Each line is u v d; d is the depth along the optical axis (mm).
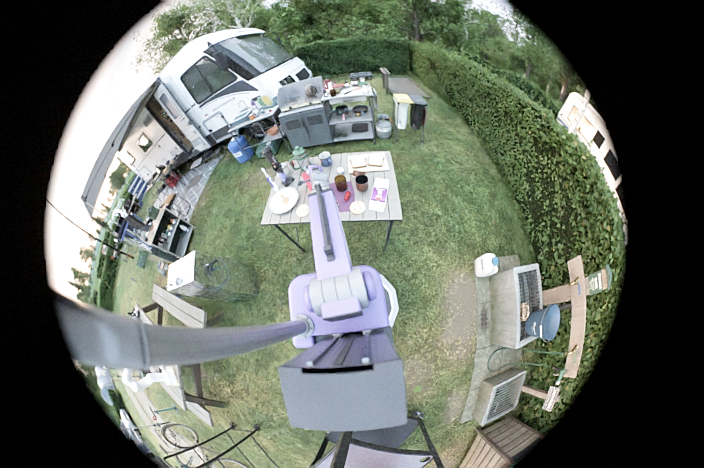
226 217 2140
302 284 584
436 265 1366
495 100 1036
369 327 482
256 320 1465
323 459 343
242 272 1453
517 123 863
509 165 1248
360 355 269
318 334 501
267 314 1474
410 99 1547
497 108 1098
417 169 1852
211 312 1565
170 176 3063
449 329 1105
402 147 2053
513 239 1216
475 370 837
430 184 1728
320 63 3577
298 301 560
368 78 3611
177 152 2666
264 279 1639
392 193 956
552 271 637
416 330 1176
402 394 174
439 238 1464
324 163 1119
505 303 854
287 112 1788
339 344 394
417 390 921
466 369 880
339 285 379
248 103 2015
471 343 981
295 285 587
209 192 2555
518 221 1261
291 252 1702
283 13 2293
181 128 2021
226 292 1220
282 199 1094
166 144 2325
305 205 1025
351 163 1100
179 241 2094
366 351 265
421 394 894
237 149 2329
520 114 701
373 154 1108
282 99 1818
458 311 1148
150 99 1068
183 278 857
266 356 1285
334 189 1046
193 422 758
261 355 1296
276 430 863
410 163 1910
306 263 1617
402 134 2178
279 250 1743
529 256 1070
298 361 262
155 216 1538
